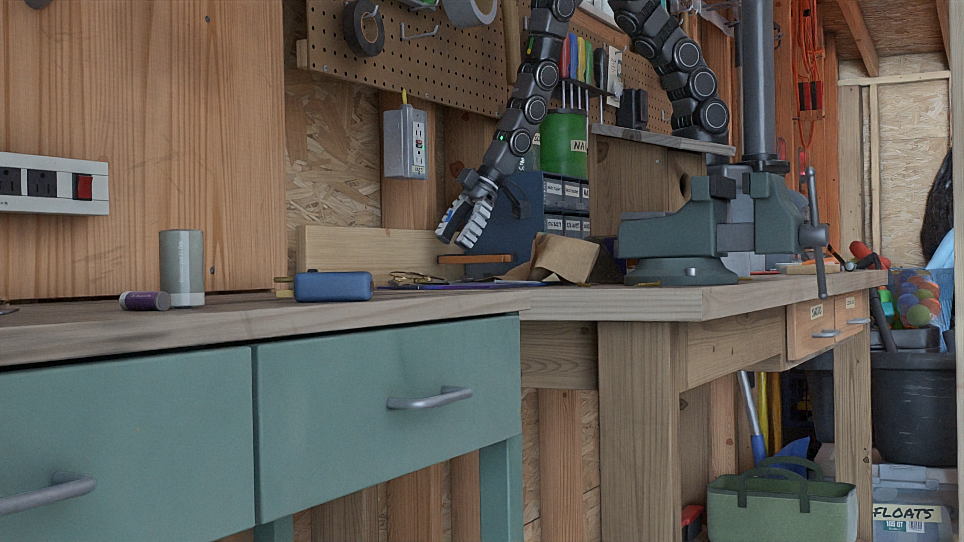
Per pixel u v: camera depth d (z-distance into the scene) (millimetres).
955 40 2721
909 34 5594
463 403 1053
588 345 1310
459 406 1046
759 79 1743
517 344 1166
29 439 595
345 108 1710
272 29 1405
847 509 2531
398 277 1526
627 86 2586
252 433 767
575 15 2357
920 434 2942
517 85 1665
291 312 816
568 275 1427
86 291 1097
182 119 1227
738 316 1518
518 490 1200
